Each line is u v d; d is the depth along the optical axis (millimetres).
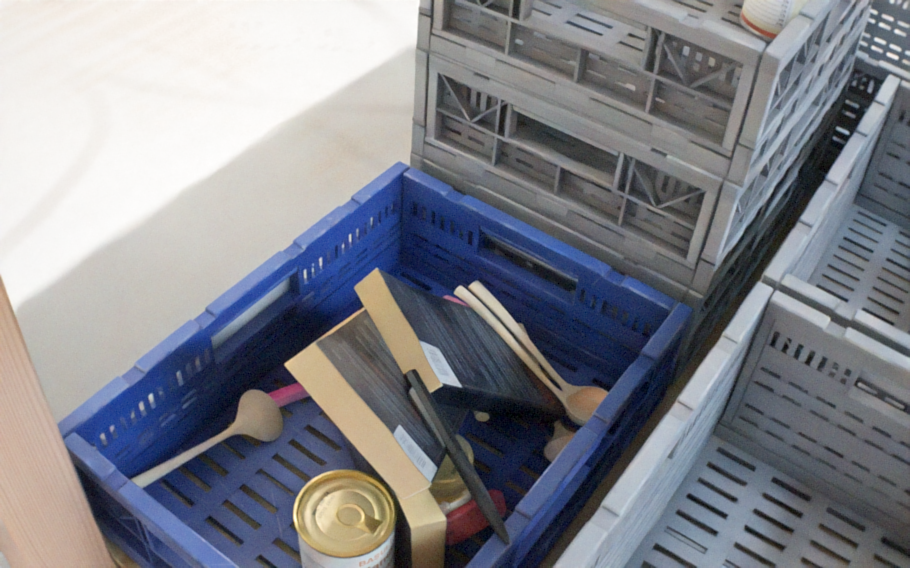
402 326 676
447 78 804
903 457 675
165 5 1640
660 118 694
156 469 710
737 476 760
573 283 857
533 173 814
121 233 1193
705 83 664
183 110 1398
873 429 680
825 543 714
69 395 998
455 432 665
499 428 790
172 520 583
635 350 839
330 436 773
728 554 706
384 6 1660
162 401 706
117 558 688
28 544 586
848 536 718
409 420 612
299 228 1216
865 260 986
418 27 784
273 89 1448
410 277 923
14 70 1471
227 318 731
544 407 753
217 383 759
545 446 767
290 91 1446
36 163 1292
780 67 613
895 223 1017
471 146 841
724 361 632
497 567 586
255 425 752
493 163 822
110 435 669
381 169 1313
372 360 637
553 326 843
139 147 1327
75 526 623
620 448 767
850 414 726
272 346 804
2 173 1273
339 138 1361
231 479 735
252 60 1508
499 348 779
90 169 1286
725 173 683
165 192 1256
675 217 734
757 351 713
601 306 793
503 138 798
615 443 732
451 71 790
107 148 1323
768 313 687
